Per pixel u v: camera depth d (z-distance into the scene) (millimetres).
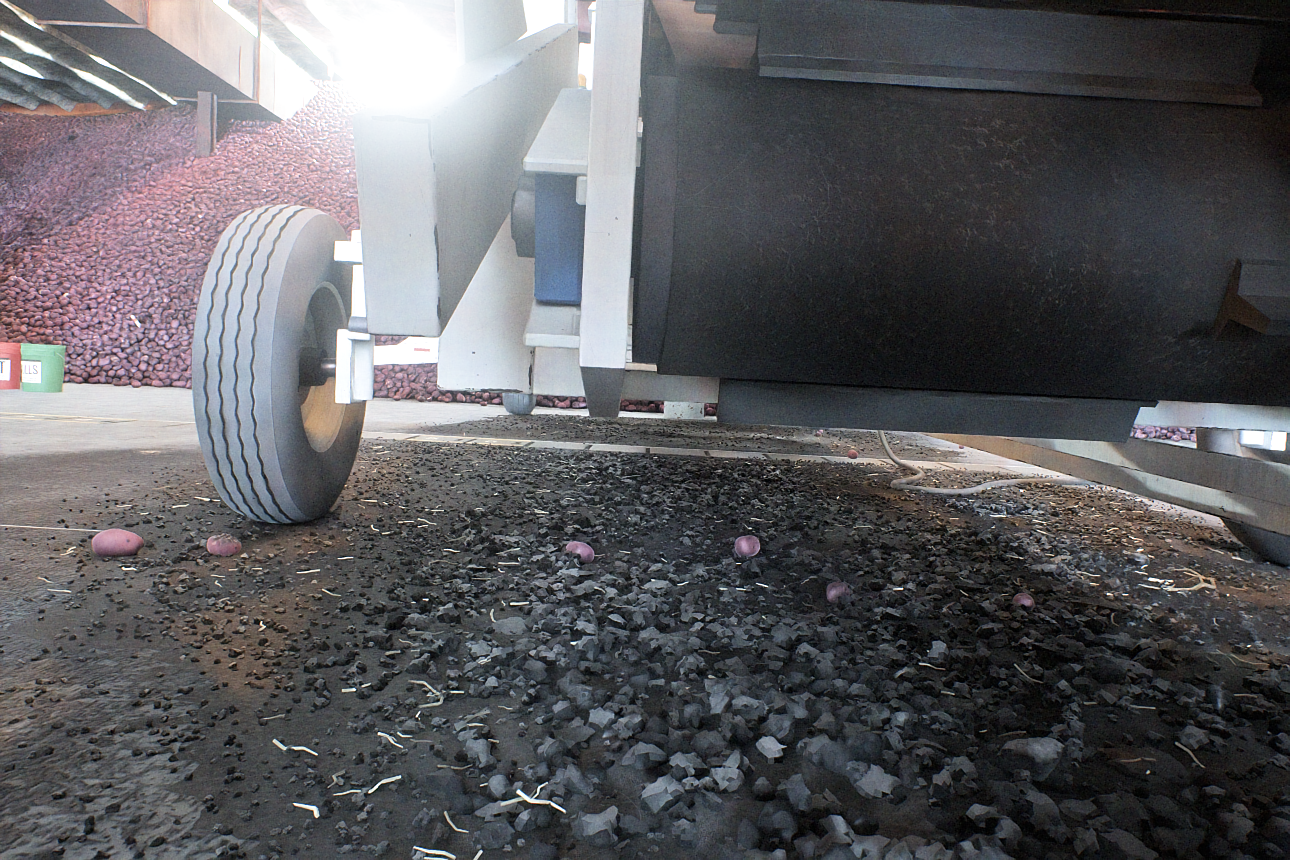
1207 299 508
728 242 495
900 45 531
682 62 552
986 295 507
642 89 1848
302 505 2049
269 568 1701
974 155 498
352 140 14911
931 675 1232
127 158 13829
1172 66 536
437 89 491
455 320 767
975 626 1465
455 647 1254
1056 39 530
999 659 1227
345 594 1537
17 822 768
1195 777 939
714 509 2612
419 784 864
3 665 1136
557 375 772
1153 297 507
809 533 2236
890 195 493
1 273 10818
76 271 10875
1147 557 2166
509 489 2937
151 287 10656
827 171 493
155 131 15274
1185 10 641
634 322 642
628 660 1225
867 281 503
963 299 508
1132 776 914
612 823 775
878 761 933
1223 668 1319
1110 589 1848
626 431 6040
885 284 504
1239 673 1304
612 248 426
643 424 6929
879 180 493
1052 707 1107
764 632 1395
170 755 909
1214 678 1287
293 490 1985
